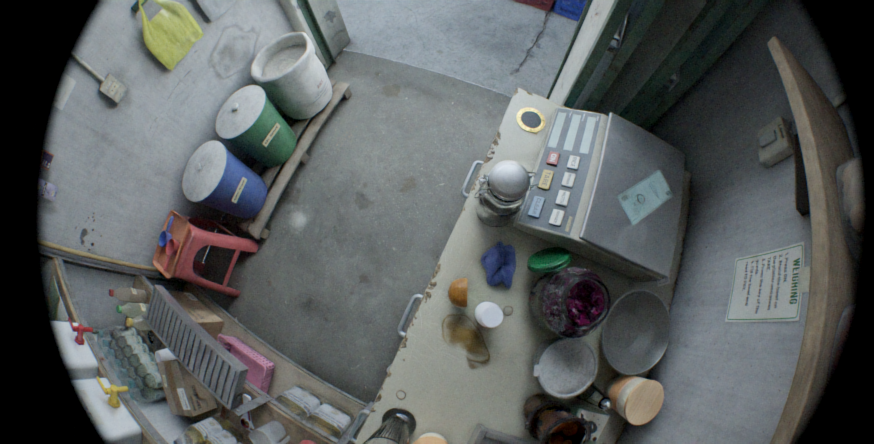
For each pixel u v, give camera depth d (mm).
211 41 914
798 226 242
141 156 803
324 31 1523
